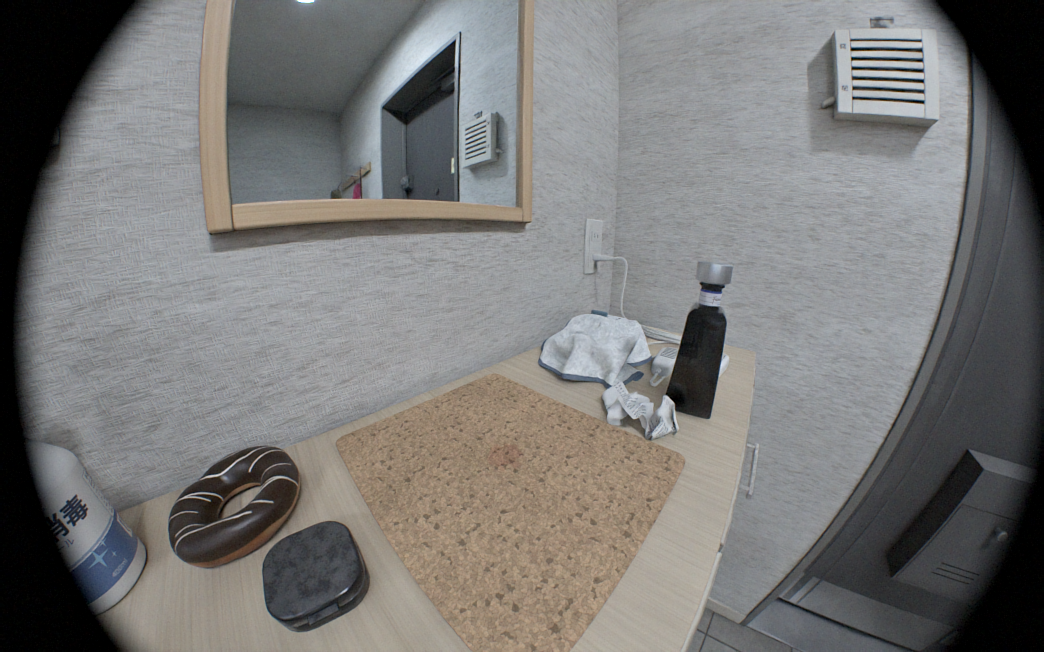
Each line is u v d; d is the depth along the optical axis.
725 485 0.210
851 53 0.237
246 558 0.126
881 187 0.297
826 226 0.381
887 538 0.431
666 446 0.266
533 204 0.452
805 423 0.474
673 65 0.464
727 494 0.201
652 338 0.573
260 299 0.209
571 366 0.387
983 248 0.241
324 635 0.099
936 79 0.164
